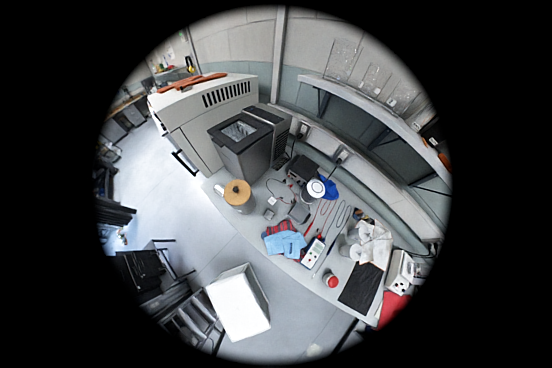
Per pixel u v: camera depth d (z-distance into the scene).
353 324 0.693
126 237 0.938
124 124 2.003
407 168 0.308
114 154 1.561
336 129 0.469
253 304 0.621
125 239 0.919
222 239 1.215
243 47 0.376
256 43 0.332
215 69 0.610
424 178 0.251
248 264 1.072
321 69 0.304
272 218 0.541
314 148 0.658
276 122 0.412
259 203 0.573
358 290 0.362
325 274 0.413
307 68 0.332
